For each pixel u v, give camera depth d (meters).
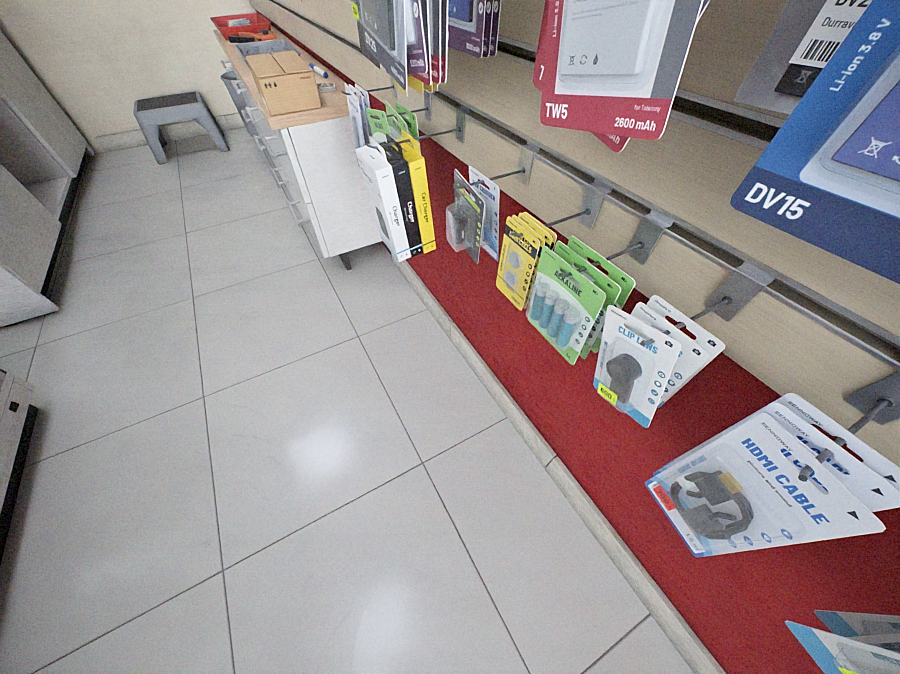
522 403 0.778
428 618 0.617
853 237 0.117
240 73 1.075
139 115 1.683
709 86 0.248
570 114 0.196
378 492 0.756
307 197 0.994
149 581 0.657
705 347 0.264
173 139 2.050
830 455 0.204
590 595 0.635
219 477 0.781
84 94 1.768
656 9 0.141
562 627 0.606
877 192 0.108
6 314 1.058
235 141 2.030
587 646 0.590
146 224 1.464
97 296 1.177
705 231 0.287
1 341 1.053
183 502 0.748
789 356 0.268
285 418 0.873
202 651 0.593
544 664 0.576
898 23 0.093
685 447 0.416
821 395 0.259
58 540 0.704
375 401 0.901
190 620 0.619
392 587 0.646
